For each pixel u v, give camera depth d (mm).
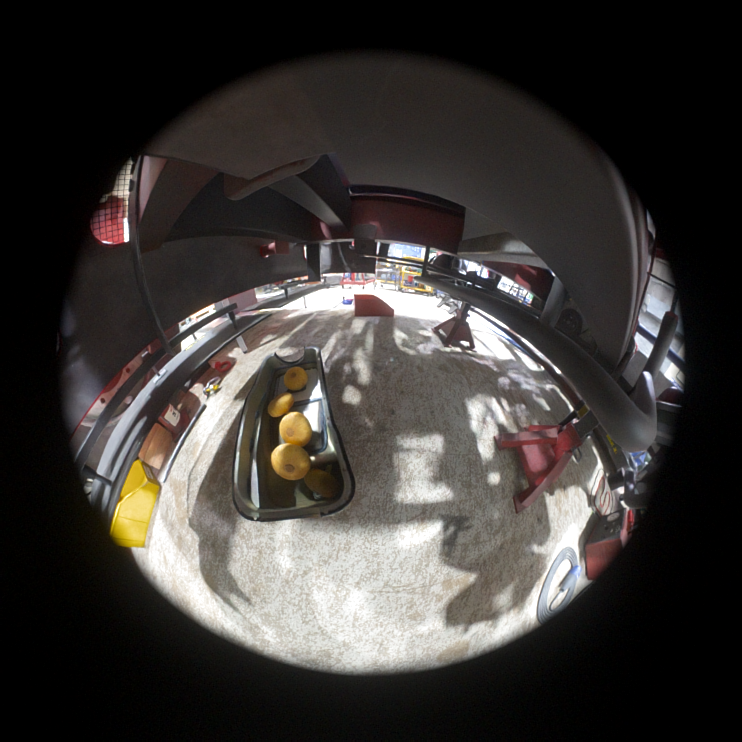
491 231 255
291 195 159
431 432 424
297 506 171
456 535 137
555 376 278
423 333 1093
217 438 278
